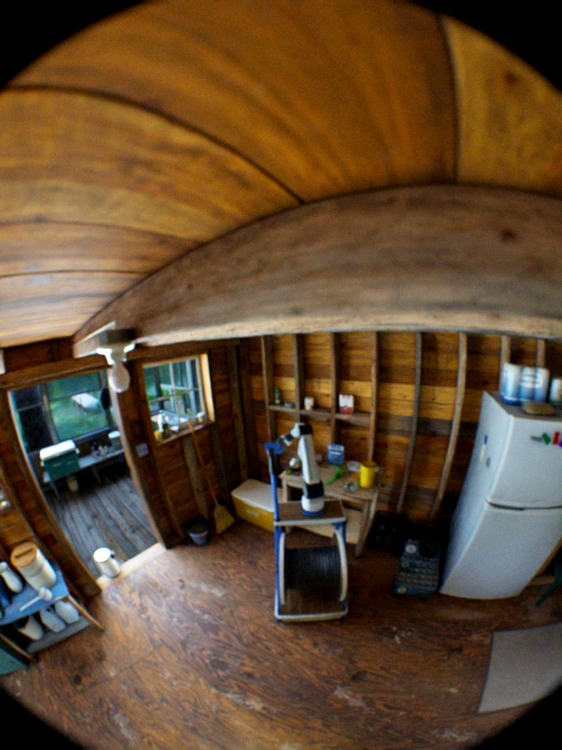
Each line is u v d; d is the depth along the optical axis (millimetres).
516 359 1377
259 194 234
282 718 423
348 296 267
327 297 281
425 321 704
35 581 631
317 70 53
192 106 80
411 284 223
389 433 2211
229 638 1109
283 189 226
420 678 523
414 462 2107
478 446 1446
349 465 2207
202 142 126
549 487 686
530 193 97
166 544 2024
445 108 57
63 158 74
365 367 2224
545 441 709
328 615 1210
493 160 88
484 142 72
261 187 218
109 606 1141
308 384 2611
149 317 522
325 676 754
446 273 197
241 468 3220
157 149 120
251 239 321
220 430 2907
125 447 1798
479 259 170
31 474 999
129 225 244
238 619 1300
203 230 320
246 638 1121
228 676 764
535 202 97
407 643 869
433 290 211
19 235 134
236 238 335
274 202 257
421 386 1953
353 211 233
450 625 868
